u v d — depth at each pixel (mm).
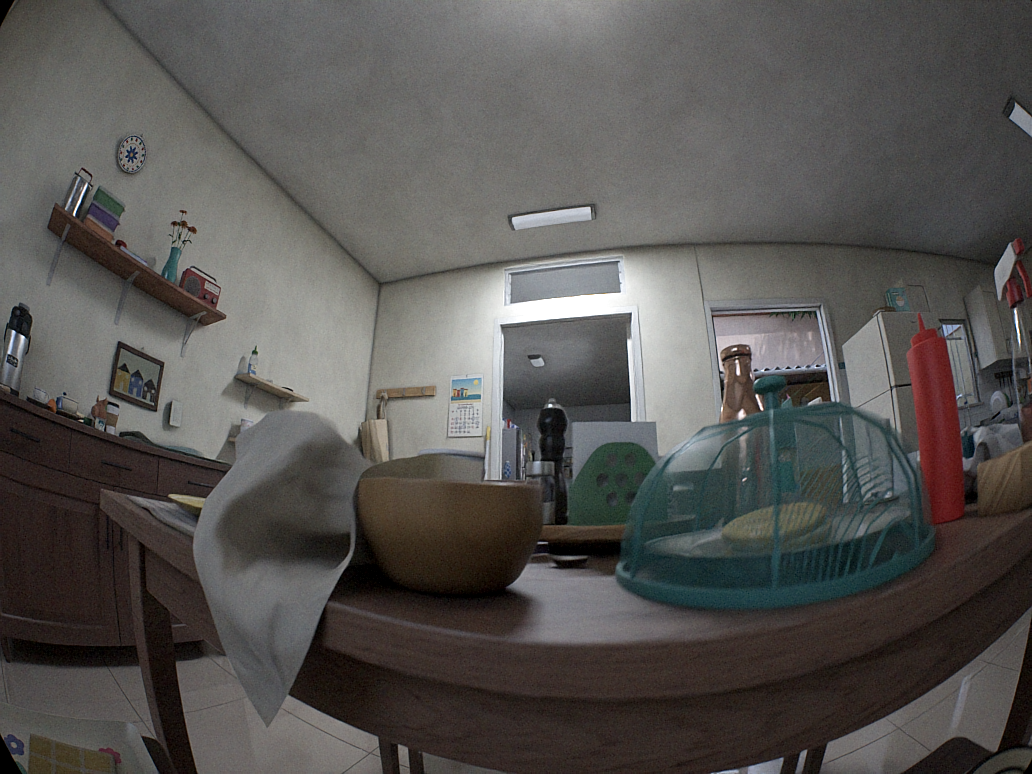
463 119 1993
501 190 2568
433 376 3299
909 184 1730
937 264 2272
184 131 1399
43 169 516
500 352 3239
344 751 901
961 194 1493
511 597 256
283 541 280
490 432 3060
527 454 6060
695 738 174
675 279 2979
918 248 2330
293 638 181
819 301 2608
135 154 1093
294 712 1042
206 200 1669
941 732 329
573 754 190
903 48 884
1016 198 1029
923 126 1235
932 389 223
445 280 3502
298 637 182
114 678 586
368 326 3482
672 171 2299
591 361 5699
